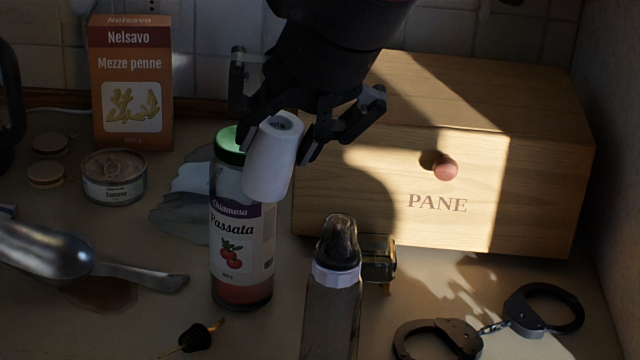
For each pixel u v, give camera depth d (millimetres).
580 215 1191
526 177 1021
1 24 1283
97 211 1126
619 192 1033
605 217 1080
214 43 1292
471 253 1105
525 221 1052
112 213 1124
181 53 1304
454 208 1049
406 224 1066
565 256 1075
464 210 1050
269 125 784
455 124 1012
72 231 1031
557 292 1031
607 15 1123
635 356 927
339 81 682
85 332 936
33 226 1019
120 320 957
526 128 1016
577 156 1001
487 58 1289
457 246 1078
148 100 1214
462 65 1149
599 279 1075
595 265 1104
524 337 975
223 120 1347
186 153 1260
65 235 1031
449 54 1289
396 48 1287
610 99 1093
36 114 1326
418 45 1283
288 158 794
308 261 1070
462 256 1099
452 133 998
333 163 1028
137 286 1006
